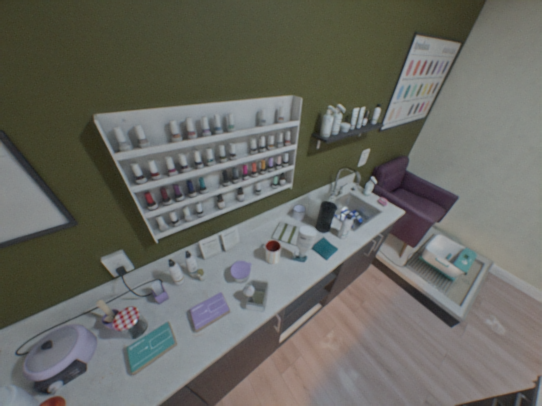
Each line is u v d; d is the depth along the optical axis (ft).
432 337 5.462
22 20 1.427
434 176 7.639
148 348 2.464
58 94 1.707
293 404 4.294
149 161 2.292
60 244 2.305
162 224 2.799
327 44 3.057
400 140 6.774
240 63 2.451
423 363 4.991
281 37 2.585
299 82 3.112
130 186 2.287
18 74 1.535
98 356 2.463
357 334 5.420
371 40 3.564
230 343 2.644
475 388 4.667
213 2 2.001
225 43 2.247
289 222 4.516
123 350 2.523
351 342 5.264
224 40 2.226
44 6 1.450
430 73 5.520
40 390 2.051
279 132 3.289
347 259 4.272
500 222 6.587
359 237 4.270
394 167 6.650
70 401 2.151
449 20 4.737
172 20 1.891
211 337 2.686
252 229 4.256
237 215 3.850
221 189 3.013
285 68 2.846
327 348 5.129
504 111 5.711
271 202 4.278
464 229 7.451
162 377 2.343
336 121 3.760
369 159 6.089
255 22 2.317
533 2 4.779
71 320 2.753
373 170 6.726
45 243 2.212
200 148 2.683
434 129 7.143
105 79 1.829
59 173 1.977
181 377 2.352
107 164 2.175
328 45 3.077
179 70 2.124
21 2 1.389
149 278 3.266
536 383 2.899
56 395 2.181
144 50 1.883
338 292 5.709
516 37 5.133
